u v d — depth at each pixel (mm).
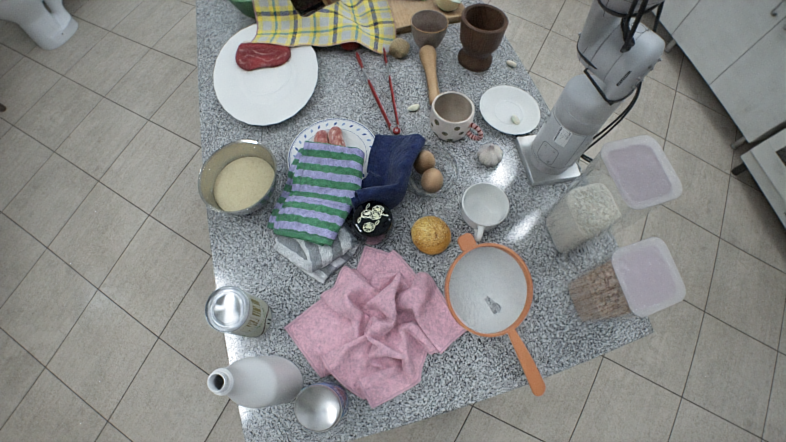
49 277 1444
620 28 409
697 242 1511
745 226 1539
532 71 1807
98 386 1302
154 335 1373
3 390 1285
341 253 639
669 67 1856
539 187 716
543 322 633
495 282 650
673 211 1561
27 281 1436
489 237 682
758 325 1387
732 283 1448
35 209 1552
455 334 624
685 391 1305
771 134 1509
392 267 651
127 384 1308
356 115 767
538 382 589
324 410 487
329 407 488
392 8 851
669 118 1735
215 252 671
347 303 601
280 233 647
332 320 628
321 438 571
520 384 599
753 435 1244
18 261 1466
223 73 784
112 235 1509
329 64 816
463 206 635
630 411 1287
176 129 1687
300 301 643
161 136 1676
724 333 1377
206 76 810
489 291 649
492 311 639
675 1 1677
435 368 609
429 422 1287
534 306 642
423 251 658
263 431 573
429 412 586
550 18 1952
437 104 723
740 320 1394
